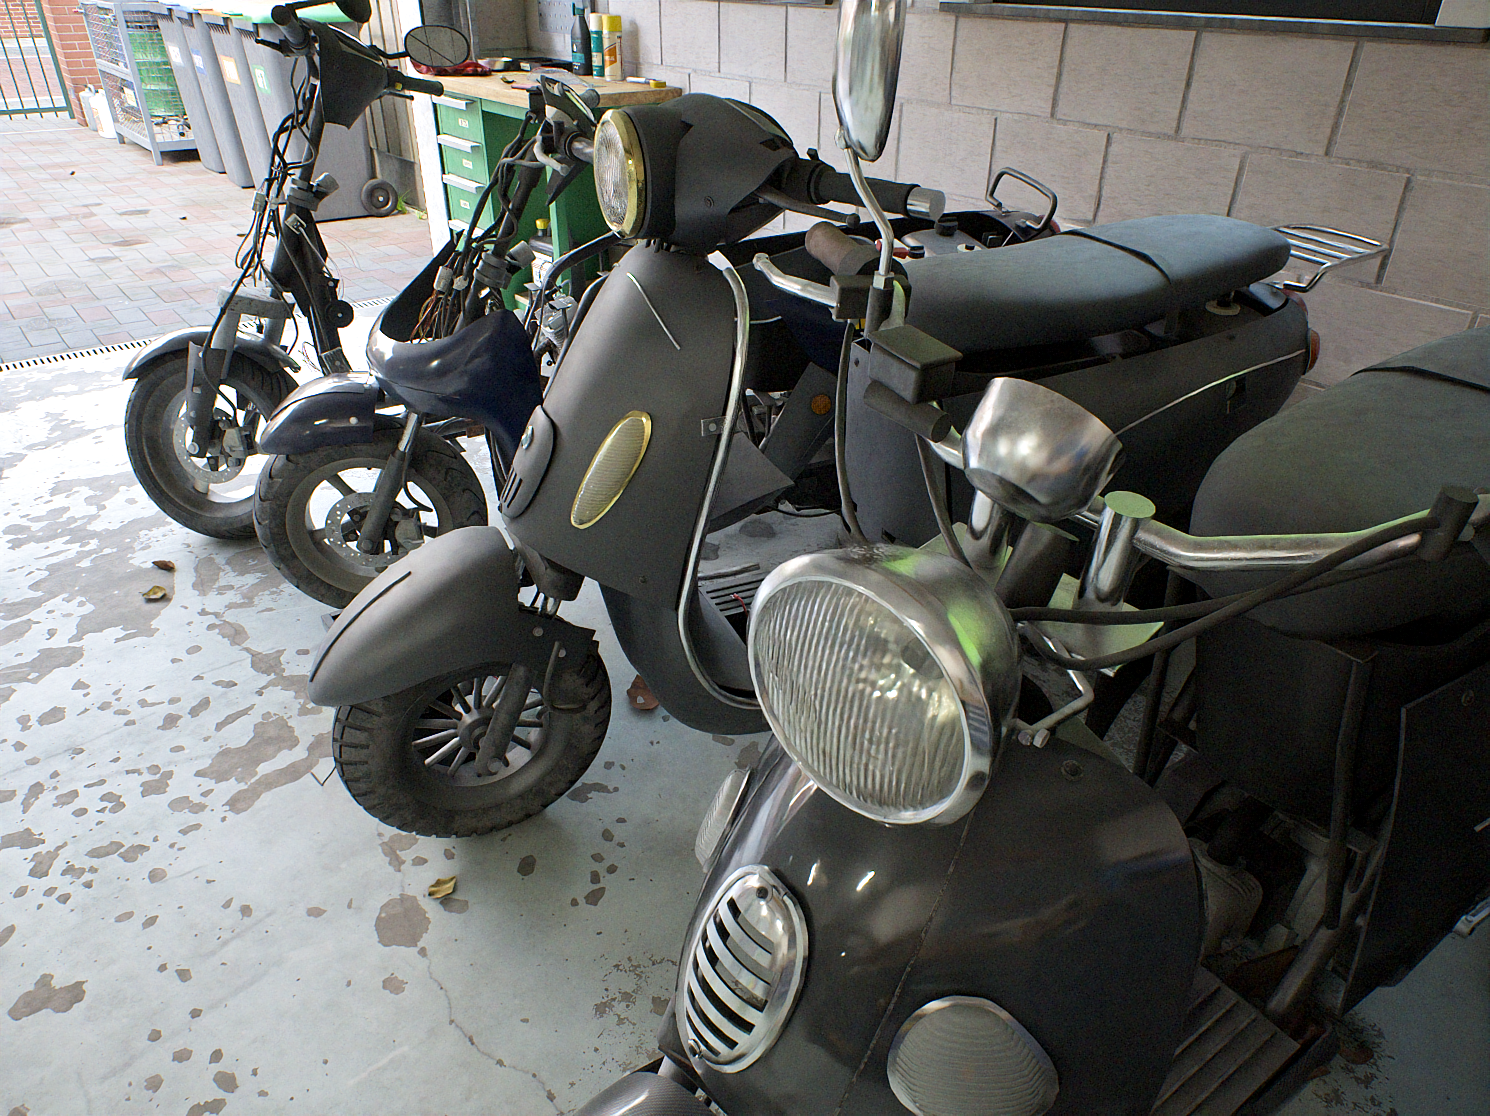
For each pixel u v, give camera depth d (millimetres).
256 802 1777
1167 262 1579
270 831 1719
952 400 1506
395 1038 1394
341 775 1537
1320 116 1940
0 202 5934
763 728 1668
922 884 654
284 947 1519
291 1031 1401
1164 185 2218
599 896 1609
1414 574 872
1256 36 1983
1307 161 1984
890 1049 658
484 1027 1410
